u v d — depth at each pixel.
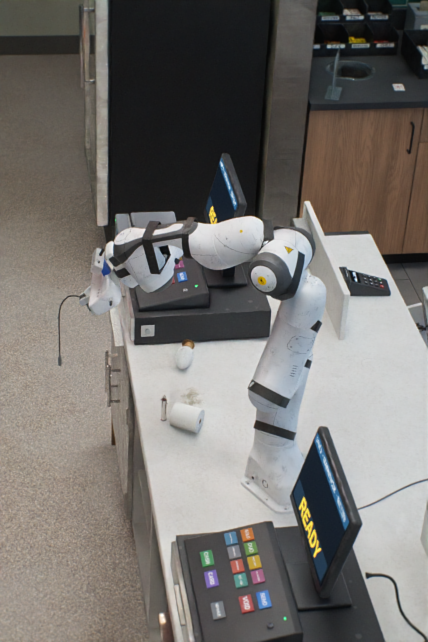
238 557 2.983
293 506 2.973
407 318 4.092
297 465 3.340
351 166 5.597
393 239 5.849
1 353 5.289
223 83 5.287
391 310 4.125
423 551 3.234
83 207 6.310
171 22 5.104
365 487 3.420
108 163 5.428
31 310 5.556
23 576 4.277
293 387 3.178
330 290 4.040
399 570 3.176
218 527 3.267
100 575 4.297
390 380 3.816
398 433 3.613
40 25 7.699
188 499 3.347
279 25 5.147
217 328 3.904
